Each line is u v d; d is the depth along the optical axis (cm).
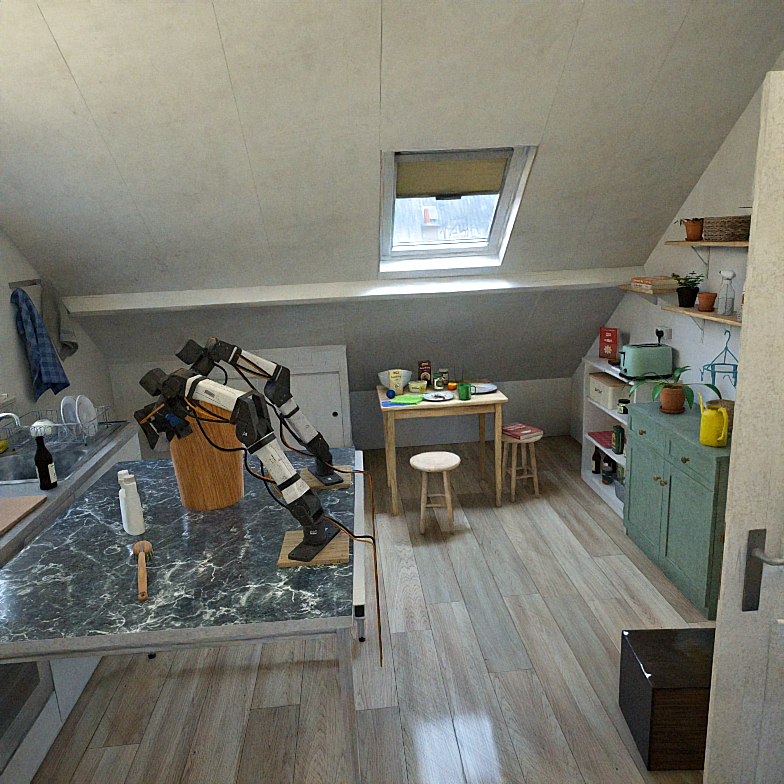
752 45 260.2
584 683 251.4
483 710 239.8
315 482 224.4
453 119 280.3
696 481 285.8
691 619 288.7
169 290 376.0
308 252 355.4
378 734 230.7
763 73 273.3
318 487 221.3
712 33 253.5
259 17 230.5
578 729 228.7
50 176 289.1
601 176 321.6
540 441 539.3
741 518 138.9
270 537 187.6
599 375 425.0
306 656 275.7
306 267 367.7
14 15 222.2
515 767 213.8
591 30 247.3
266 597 156.1
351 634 289.4
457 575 334.8
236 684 260.4
